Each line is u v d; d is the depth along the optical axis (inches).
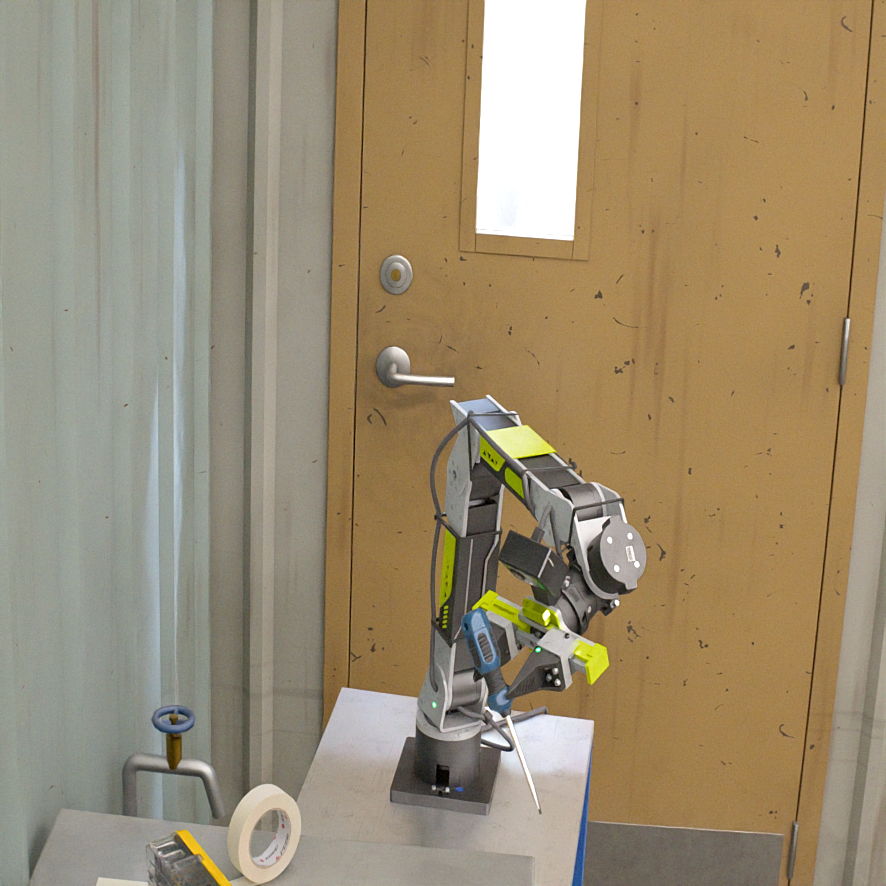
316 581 134.15
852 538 130.53
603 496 84.92
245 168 126.52
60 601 90.78
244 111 125.48
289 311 128.98
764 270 125.43
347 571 133.26
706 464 129.33
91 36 90.84
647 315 126.83
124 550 103.30
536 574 79.62
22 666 84.00
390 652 134.70
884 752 134.24
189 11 116.04
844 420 127.81
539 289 126.88
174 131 109.47
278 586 134.46
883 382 127.38
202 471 127.50
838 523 129.81
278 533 133.37
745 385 127.65
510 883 85.71
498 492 93.66
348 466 131.17
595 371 128.13
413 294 127.57
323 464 131.76
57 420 88.33
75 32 84.37
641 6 121.34
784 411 127.94
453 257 126.70
